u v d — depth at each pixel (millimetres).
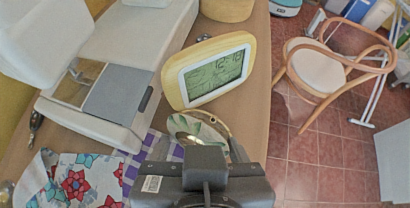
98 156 244
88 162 238
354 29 1887
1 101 231
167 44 271
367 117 1102
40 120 255
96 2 458
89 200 204
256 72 346
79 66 237
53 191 188
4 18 63
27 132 247
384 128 1132
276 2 1571
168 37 276
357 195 862
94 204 200
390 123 1161
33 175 194
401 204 782
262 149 269
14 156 220
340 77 768
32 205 174
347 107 1215
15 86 264
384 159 917
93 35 275
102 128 194
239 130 283
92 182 223
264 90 325
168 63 209
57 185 205
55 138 250
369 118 1088
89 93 217
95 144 254
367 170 949
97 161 240
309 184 917
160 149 186
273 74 1318
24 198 175
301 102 1208
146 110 246
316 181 925
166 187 112
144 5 314
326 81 743
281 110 1165
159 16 305
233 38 228
